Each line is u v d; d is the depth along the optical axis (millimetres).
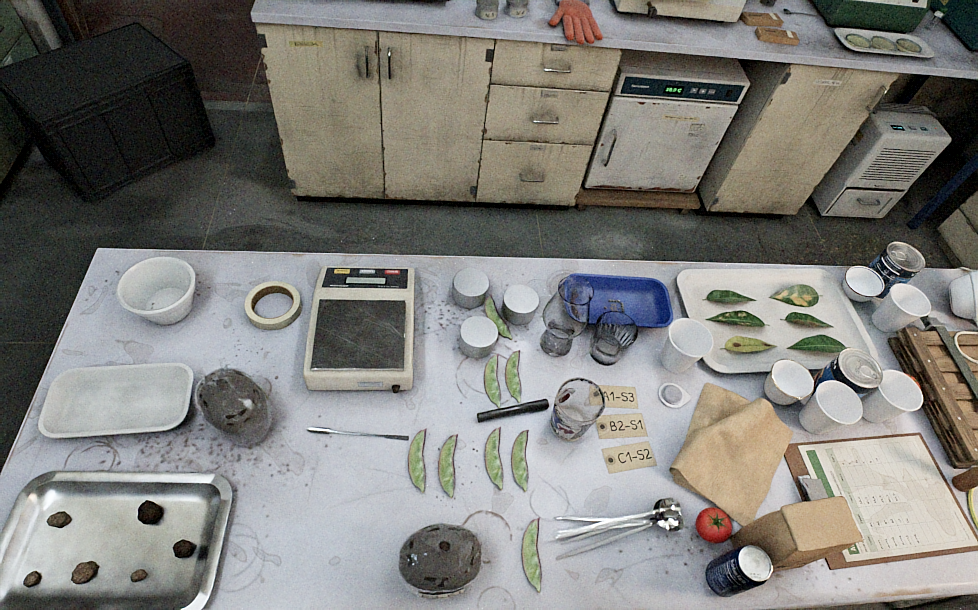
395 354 1058
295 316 1161
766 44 2061
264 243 2400
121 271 1186
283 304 1187
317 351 1042
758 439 1113
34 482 911
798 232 2831
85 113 2186
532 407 1102
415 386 1116
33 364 1975
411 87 2068
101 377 1029
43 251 2247
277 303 1186
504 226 2616
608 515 1015
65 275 2196
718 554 997
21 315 2077
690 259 2636
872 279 1373
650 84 2225
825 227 2877
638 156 2514
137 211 2418
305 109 2110
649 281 1298
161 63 2344
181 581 873
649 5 1975
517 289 1220
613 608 928
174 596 859
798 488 1083
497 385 1130
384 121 2178
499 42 1951
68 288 2165
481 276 1229
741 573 871
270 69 1970
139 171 2491
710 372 1215
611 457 1077
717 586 936
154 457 978
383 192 2469
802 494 1077
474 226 2594
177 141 2558
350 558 925
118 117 2291
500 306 1249
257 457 1000
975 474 1083
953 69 2131
